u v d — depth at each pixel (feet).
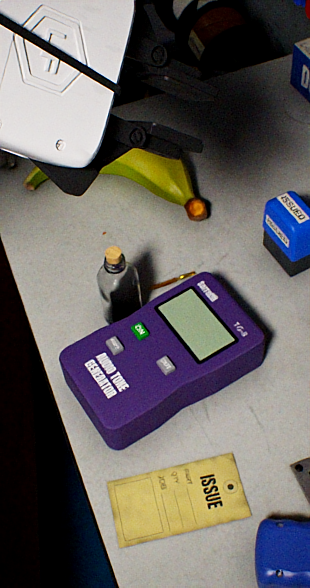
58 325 2.553
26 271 2.694
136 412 2.179
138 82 4.528
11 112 1.217
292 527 1.997
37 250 2.745
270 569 1.944
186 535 2.121
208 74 3.595
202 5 3.642
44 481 5.399
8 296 5.446
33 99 1.228
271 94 3.138
